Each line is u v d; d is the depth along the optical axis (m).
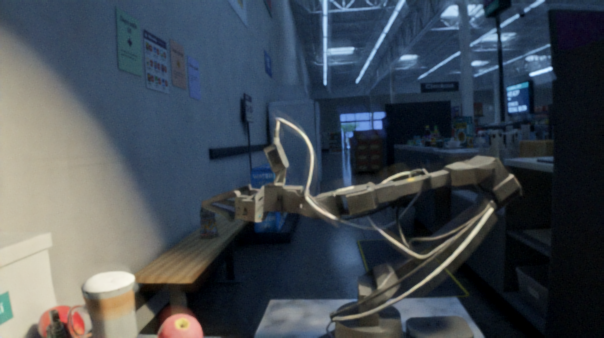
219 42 3.133
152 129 1.837
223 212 0.623
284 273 2.652
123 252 1.510
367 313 0.556
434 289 2.196
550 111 2.314
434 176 0.601
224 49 3.289
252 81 4.546
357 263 2.778
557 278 1.224
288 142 5.375
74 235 1.203
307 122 5.329
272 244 3.416
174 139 2.106
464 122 3.196
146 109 1.780
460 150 2.801
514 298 1.729
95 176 1.346
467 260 2.323
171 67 2.092
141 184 1.700
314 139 5.343
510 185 0.561
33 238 0.615
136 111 1.680
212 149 2.720
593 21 1.167
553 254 1.251
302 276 2.575
